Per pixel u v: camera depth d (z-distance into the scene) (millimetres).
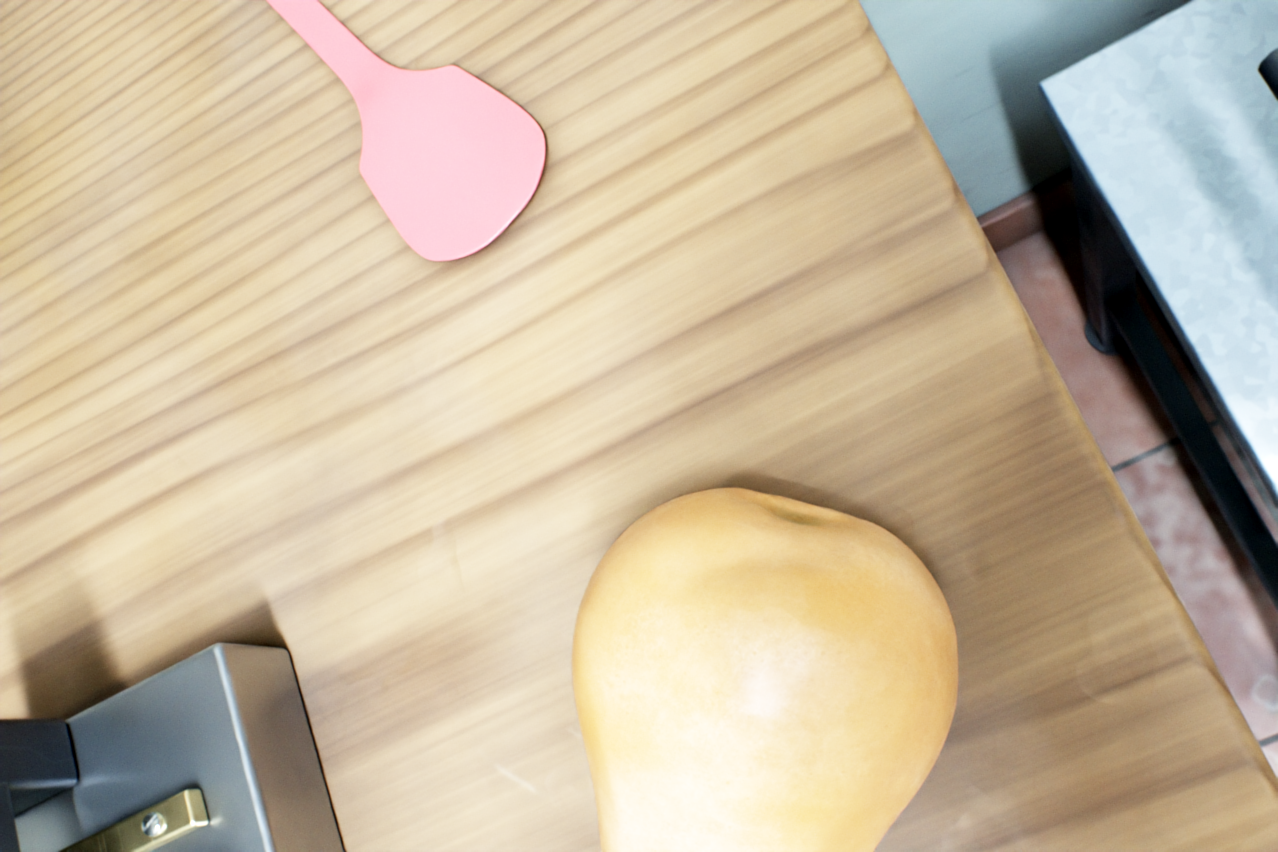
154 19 363
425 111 314
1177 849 229
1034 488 251
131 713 283
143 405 334
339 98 333
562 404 291
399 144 315
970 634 249
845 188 278
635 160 298
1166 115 676
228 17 353
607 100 304
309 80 338
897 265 270
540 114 310
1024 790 240
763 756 196
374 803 287
